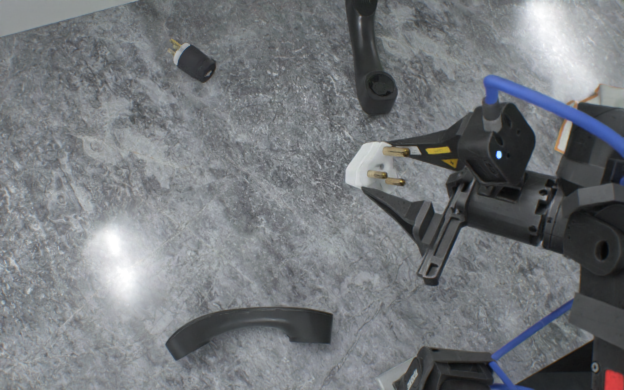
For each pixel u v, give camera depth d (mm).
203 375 689
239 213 764
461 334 758
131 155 767
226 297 724
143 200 749
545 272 808
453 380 569
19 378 657
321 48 872
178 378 684
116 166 758
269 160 797
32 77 780
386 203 470
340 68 866
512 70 916
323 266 758
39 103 770
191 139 788
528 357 763
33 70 784
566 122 891
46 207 726
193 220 751
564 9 976
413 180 823
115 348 684
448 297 772
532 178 420
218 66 833
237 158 790
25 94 771
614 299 332
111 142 768
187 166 774
